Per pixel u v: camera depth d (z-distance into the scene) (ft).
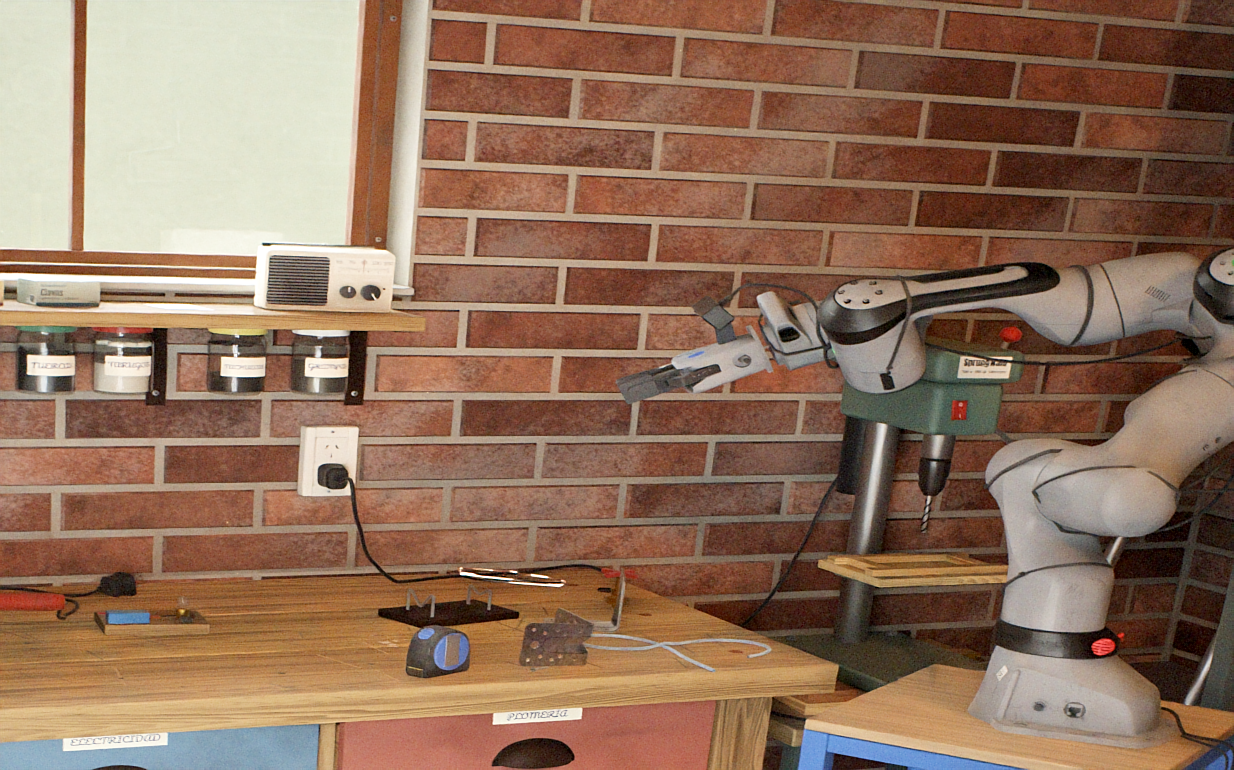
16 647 8.536
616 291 10.173
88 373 9.359
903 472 11.198
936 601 11.607
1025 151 10.754
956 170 10.620
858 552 10.868
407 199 9.695
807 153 10.271
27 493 9.484
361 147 9.722
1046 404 11.379
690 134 10.012
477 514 10.350
